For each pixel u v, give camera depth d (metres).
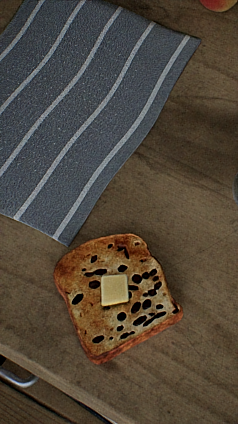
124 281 0.868
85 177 0.963
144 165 0.980
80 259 0.887
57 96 1.033
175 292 0.887
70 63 1.064
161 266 0.878
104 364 0.840
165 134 1.007
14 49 1.075
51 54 1.073
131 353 0.847
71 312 0.851
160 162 0.983
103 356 0.827
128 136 0.998
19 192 0.950
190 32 1.104
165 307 0.858
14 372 1.558
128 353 0.847
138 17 1.111
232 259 0.911
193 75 1.061
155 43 1.085
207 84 1.053
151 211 0.944
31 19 1.106
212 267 0.905
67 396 1.533
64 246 0.916
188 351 0.849
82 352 0.847
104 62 1.066
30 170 0.968
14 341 0.852
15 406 1.521
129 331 0.842
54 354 0.845
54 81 1.047
